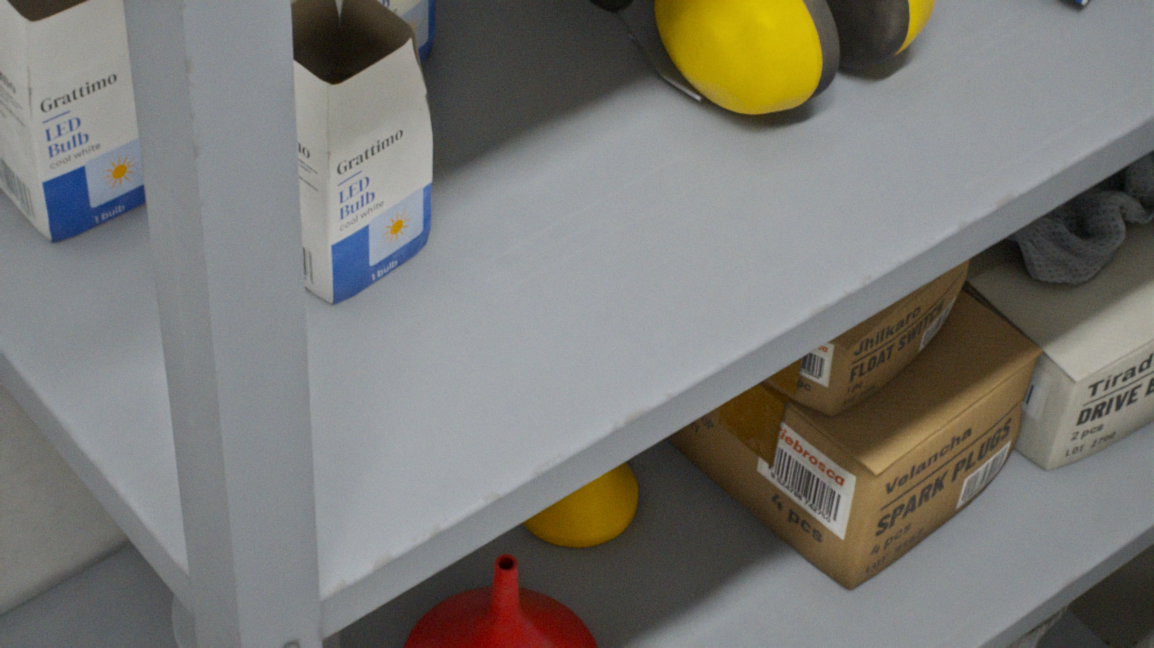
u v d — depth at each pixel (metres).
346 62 1.030
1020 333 1.468
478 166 1.094
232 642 0.906
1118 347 1.492
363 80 0.956
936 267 1.092
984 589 1.480
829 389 1.393
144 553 0.961
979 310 1.479
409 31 0.976
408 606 1.447
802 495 1.450
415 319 1.025
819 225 1.079
